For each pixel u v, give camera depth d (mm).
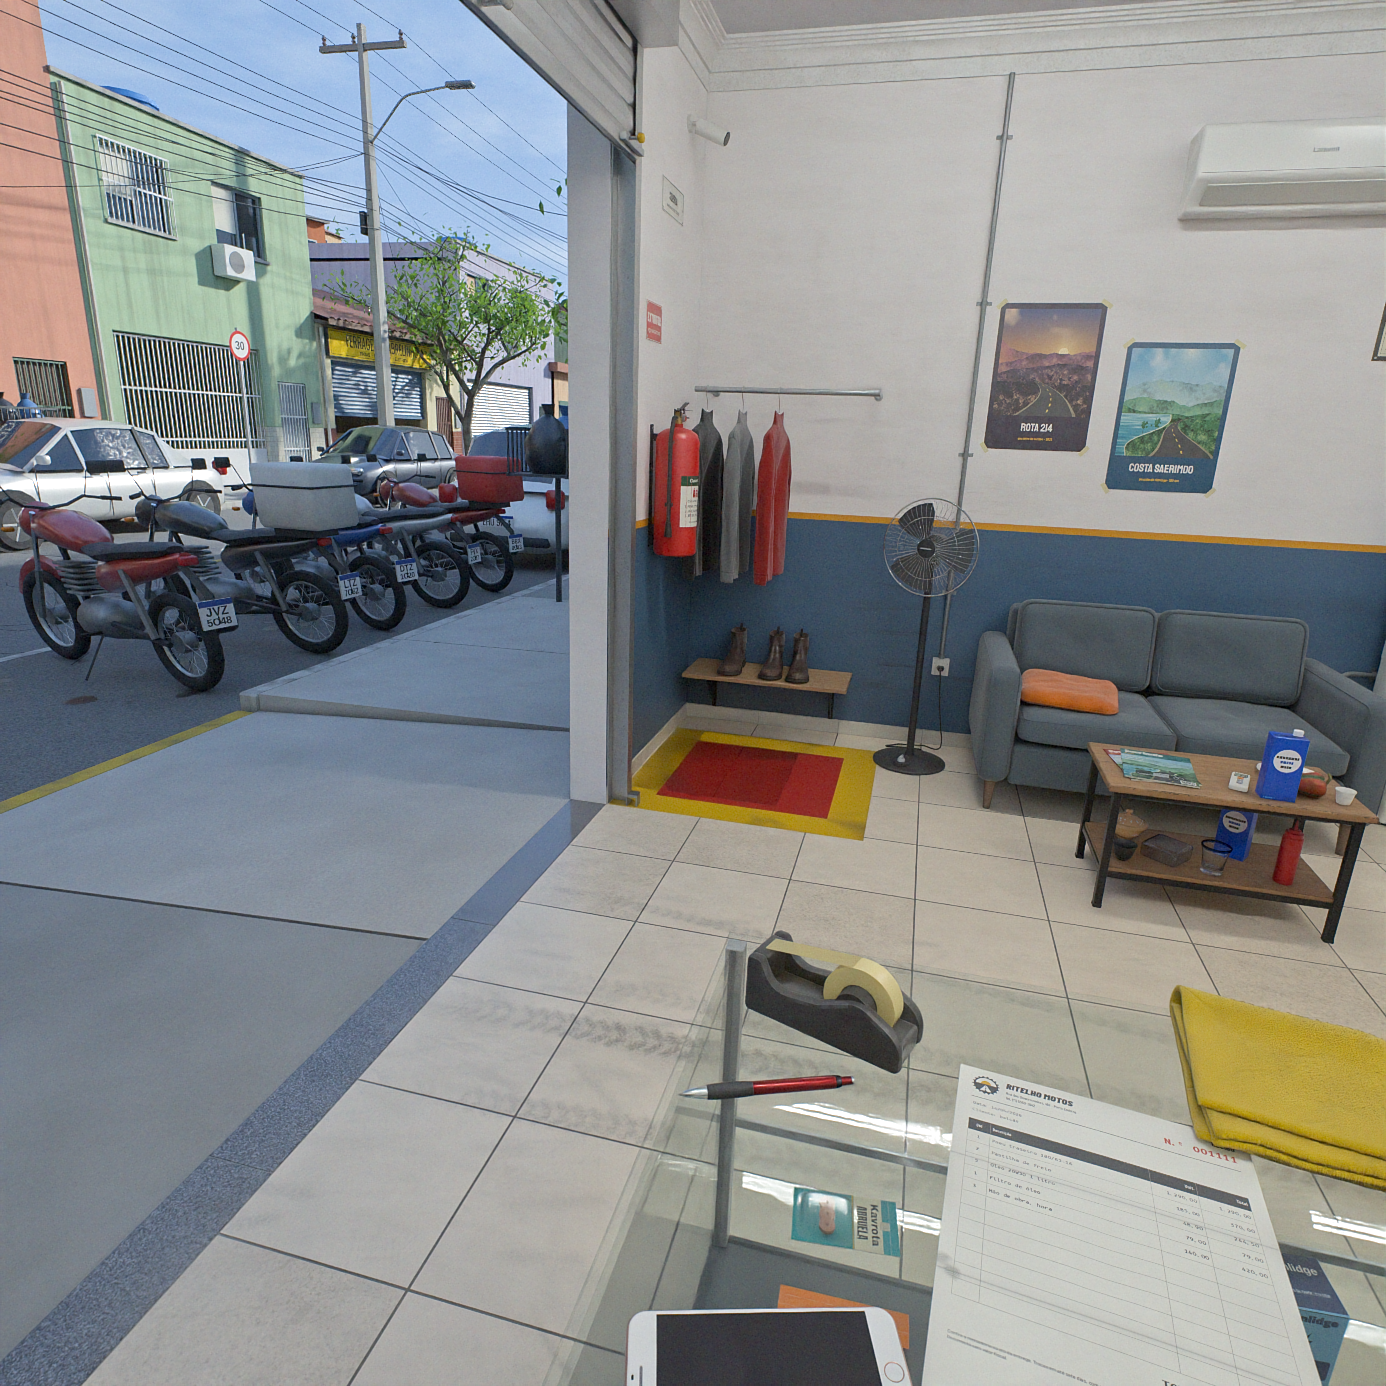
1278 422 3554
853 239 3770
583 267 2920
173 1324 1423
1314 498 3593
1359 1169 624
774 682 4058
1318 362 3467
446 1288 1496
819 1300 755
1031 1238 576
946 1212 594
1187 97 3350
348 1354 1386
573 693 3354
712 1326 504
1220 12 3205
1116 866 2779
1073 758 3352
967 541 3580
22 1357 1367
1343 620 3683
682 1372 479
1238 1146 643
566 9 2237
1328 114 3258
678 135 3447
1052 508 3853
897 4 3301
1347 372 3452
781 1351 492
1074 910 2790
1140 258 3525
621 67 2641
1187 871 2764
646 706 3850
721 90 3740
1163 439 3672
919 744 4260
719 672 4121
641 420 3376
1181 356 3577
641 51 2738
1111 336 3622
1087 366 3671
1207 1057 722
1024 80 3466
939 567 4041
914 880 2940
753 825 3308
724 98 3752
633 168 2849
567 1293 1495
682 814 3378
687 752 4034
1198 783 2698
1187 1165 641
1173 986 2415
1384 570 3598
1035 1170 630
